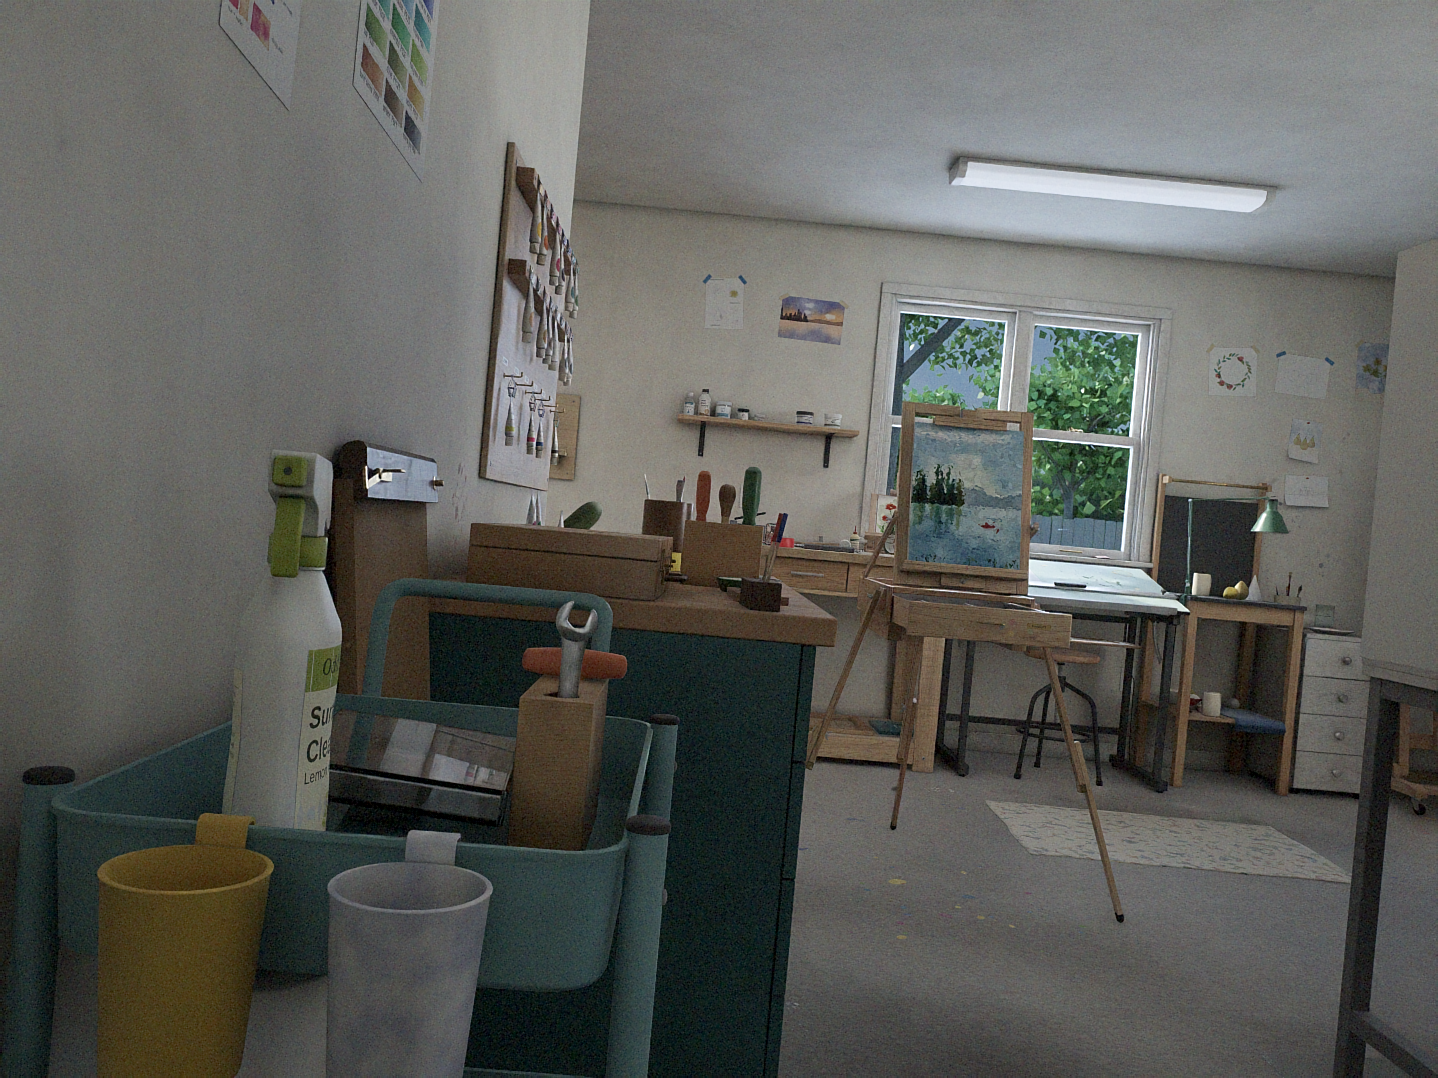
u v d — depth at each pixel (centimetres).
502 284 187.3
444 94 143.7
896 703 554.5
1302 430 562.1
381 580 121.9
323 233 104.4
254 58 85.9
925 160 450.8
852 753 494.8
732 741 151.9
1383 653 202.1
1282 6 303.7
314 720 65.3
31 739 64.3
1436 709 189.4
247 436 91.1
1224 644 562.7
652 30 353.3
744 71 378.7
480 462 187.6
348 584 112.5
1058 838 400.5
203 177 79.4
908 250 557.0
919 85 377.4
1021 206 499.7
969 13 323.4
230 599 90.6
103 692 71.9
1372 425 563.0
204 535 84.7
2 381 58.8
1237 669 562.9
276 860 57.8
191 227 78.3
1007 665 560.4
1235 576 559.4
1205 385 560.9
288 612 64.2
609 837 87.1
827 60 364.0
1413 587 195.5
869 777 475.3
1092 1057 227.4
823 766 489.5
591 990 151.9
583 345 554.1
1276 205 467.7
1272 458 562.1
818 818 399.2
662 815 93.7
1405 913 346.8
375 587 119.6
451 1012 51.8
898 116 406.6
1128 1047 233.6
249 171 87.0
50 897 60.4
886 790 453.5
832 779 465.0
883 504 536.2
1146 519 559.9
